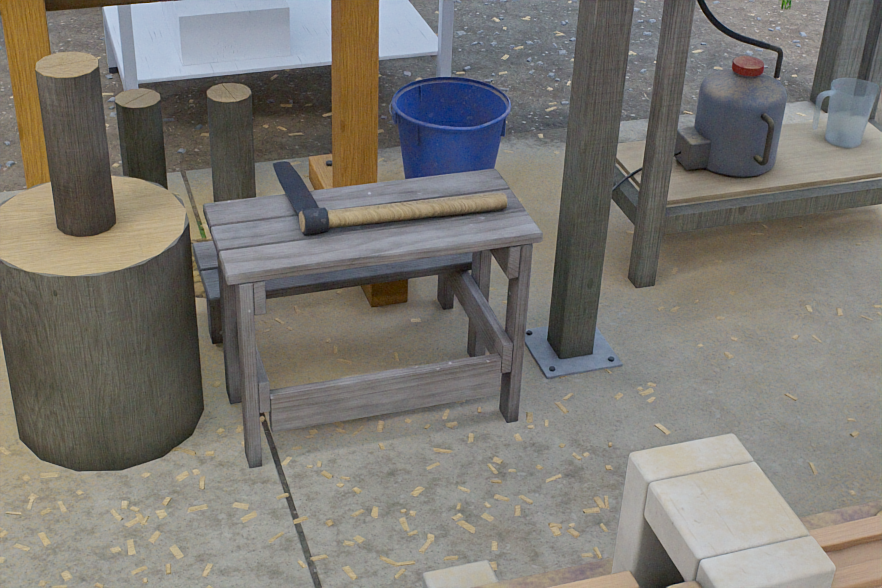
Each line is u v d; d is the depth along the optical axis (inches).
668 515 41.83
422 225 99.62
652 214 121.90
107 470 101.94
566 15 183.22
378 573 94.09
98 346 95.56
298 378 112.60
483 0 186.72
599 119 103.47
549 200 139.71
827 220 138.44
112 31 150.10
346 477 102.33
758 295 125.99
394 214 98.79
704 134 127.72
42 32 109.49
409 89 138.11
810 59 173.83
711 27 181.67
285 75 163.37
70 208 95.14
